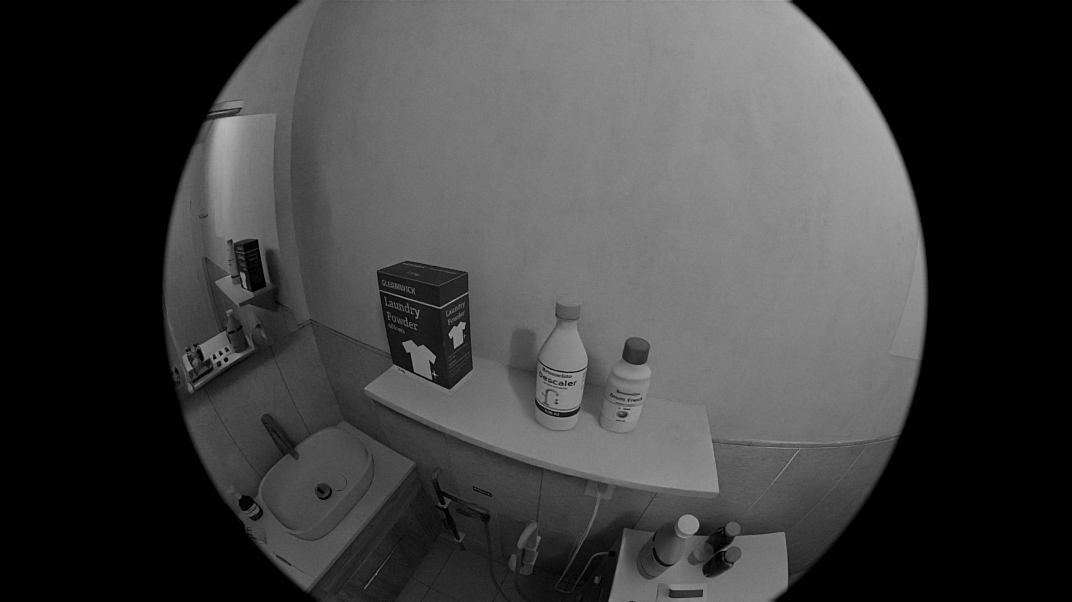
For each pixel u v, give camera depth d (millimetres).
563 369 378
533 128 412
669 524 472
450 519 928
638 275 443
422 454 847
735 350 429
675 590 405
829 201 297
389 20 392
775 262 363
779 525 521
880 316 299
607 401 413
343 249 639
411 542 846
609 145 389
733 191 354
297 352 768
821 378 383
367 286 650
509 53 375
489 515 820
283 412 696
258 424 583
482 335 580
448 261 545
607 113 373
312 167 592
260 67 354
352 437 787
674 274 424
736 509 542
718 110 319
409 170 504
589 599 607
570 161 415
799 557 557
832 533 465
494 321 558
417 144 480
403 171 508
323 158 568
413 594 774
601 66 347
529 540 754
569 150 409
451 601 789
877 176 233
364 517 619
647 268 435
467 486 834
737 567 419
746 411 456
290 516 483
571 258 468
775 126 295
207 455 329
